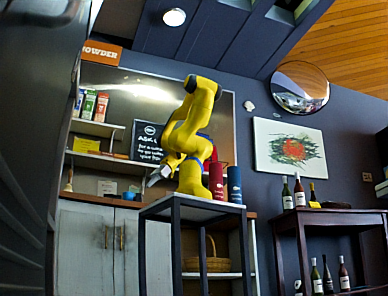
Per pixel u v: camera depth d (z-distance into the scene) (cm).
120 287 147.0
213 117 281.4
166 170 180.6
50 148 39.1
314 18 259.1
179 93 273.6
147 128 241.6
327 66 358.0
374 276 293.8
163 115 256.8
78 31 44.3
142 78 260.2
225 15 246.9
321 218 242.6
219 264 194.1
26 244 26.0
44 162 35.5
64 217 146.3
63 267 134.1
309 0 255.5
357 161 350.4
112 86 242.1
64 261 135.9
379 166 365.9
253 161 283.3
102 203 161.6
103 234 155.2
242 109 301.7
